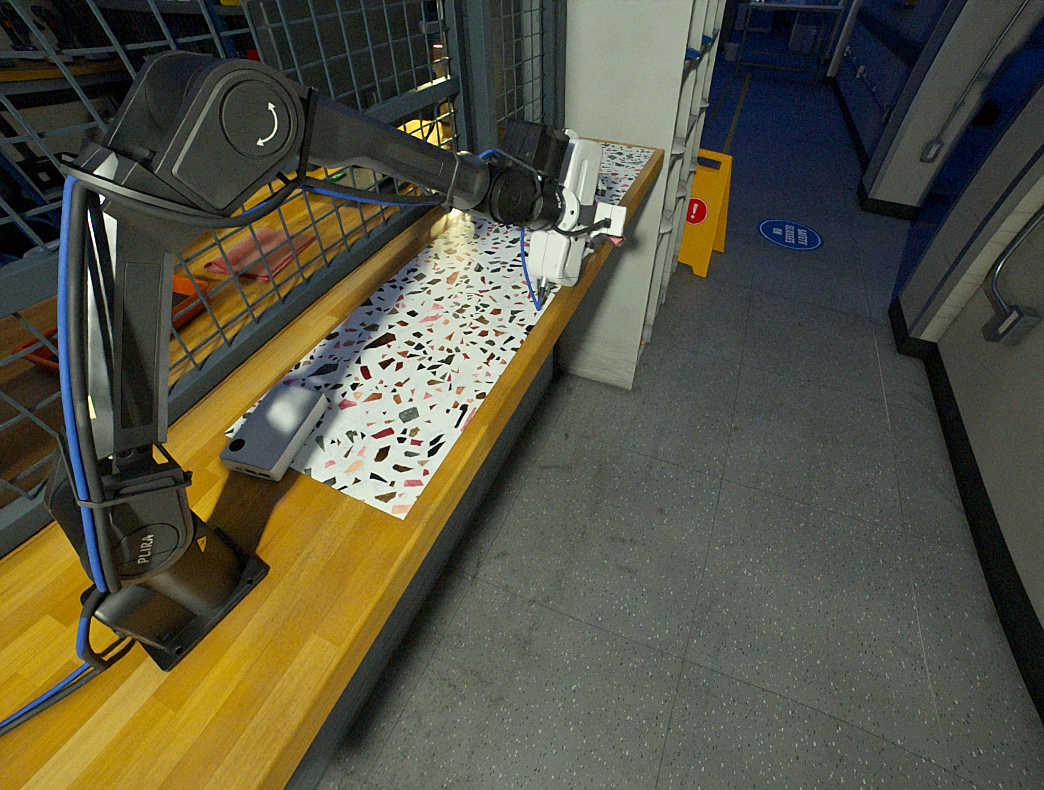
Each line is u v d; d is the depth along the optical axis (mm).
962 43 2380
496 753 1019
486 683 1131
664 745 1023
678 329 2139
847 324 2162
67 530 280
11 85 2556
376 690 1116
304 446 504
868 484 1522
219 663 346
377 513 447
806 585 1286
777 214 3015
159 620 336
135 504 272
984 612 1212
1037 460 1229
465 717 1074
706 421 1748
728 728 1042
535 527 1455
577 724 1061
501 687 1124
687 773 983
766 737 1026
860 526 1411
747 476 1568
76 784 298
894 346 2043
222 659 348
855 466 1578
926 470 1553
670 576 1328
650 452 1653
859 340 2075
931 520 1414
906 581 1277
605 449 1666
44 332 606
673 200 1617
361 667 1025
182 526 305
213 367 561
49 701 325
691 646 1184
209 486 466
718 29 1671
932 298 1811
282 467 473
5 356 622
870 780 969
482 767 999
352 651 367
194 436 515
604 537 1425
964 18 2325
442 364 596
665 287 2205
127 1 2266
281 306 648
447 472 482
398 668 1155
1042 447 1225
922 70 2583
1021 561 1191
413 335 638
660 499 1516
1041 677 1072
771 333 2115
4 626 368
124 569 282
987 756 1003
